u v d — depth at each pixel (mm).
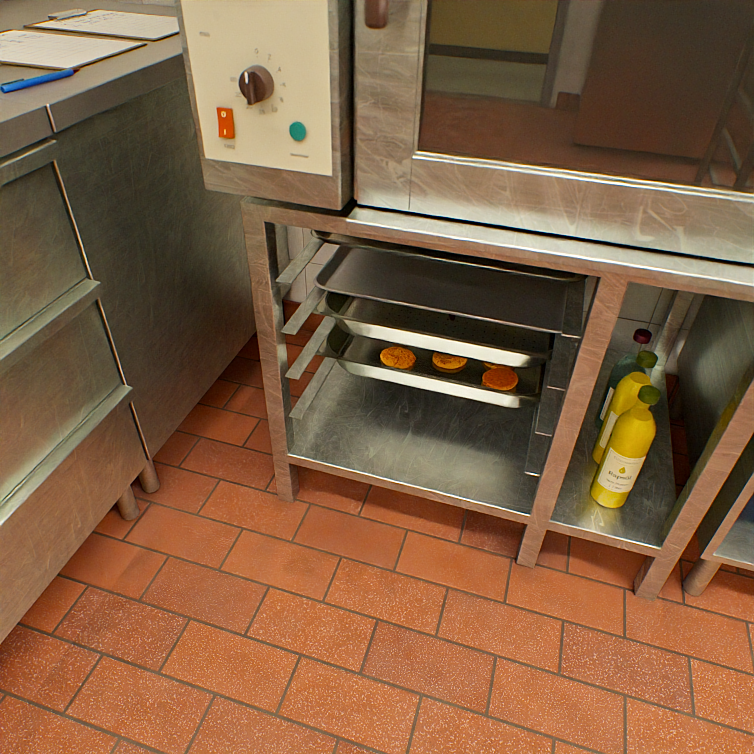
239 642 1181
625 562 1340
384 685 1125
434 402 1480
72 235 976
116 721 1067
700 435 1330
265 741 1048
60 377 1017
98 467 1165
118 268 1100
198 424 1644
